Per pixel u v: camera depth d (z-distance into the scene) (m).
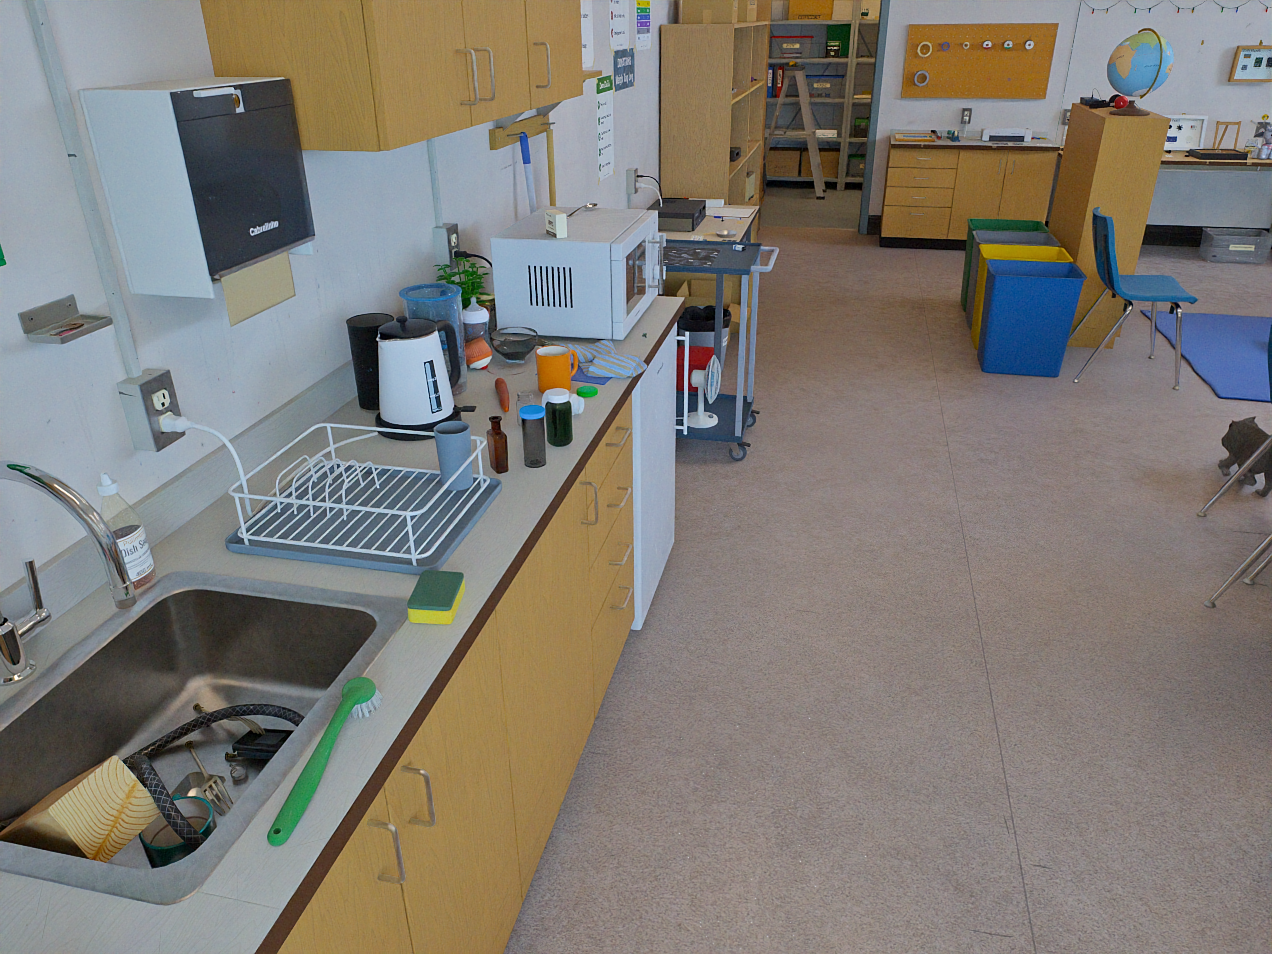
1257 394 4.488
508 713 1.644
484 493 1.698
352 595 1.405
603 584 2.278
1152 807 2.185
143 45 1.445
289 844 0.986
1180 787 2.240
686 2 5.092
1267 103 6.805
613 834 2.128
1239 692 2.549
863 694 2.556
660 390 2.700
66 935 0.891
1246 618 2.857
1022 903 1.953
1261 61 6.682
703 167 5.203
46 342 1.279
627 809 2.195
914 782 2.263
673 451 3.023
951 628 2.826
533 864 1.895
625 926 1.913
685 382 2.900
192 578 1.452
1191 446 3.983
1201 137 6.711
